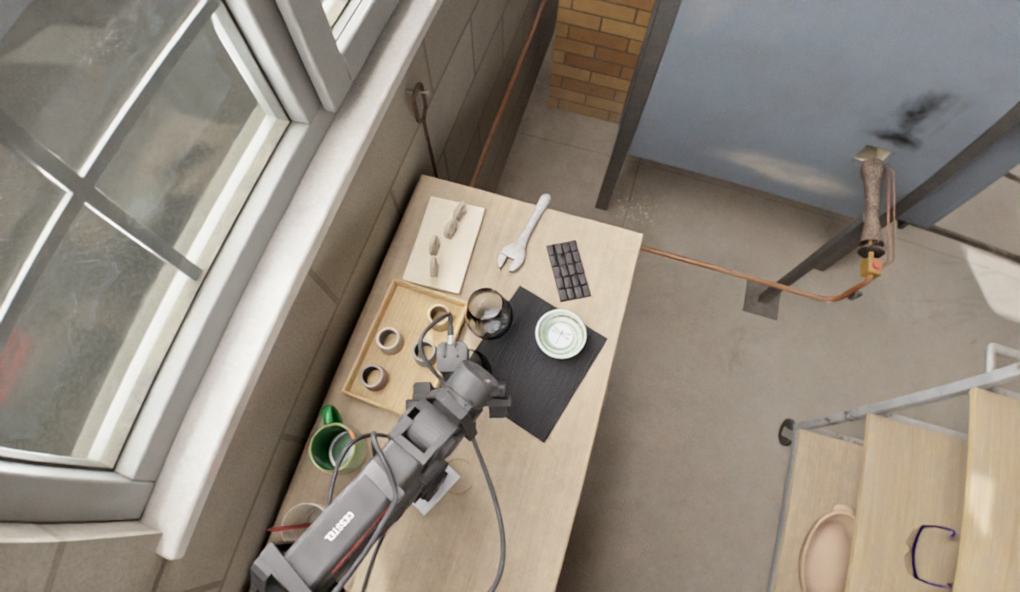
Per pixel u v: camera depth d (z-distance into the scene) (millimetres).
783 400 1858
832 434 1651
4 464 404
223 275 658
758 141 1518
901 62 1113
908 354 1915
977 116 1151
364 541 651
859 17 1056
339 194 768
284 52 633
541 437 929
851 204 1626
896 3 992
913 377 1882
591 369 977
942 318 1968
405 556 861
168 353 620
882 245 1300
